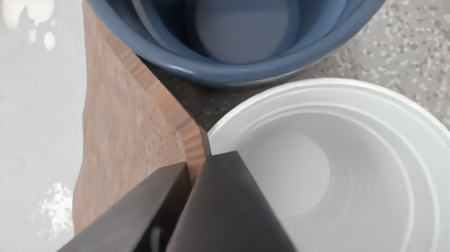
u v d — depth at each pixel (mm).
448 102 199
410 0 197
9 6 1135
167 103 86
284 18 196
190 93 207
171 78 207
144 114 119
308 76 203
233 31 198
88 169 178
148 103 115
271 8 196
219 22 198
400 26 199
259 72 85
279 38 197
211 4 198
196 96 207
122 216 54
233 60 199
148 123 115
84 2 196
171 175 71
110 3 89
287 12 195
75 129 1146
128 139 131
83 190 178
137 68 94
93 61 188
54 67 1139
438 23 197
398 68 200
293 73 91
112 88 158
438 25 197
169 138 100
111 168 142
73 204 201
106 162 151
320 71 202
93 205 157
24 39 1139
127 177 124
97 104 179
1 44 1144
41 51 1138
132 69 94
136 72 93
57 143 1152
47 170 1159
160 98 87
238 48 198
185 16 194
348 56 201
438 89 199
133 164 120
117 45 99
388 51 200
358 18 83
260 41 197
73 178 1156
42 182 1163
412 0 197
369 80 201
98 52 177
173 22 163
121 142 138
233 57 199
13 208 1173
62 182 1159
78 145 1149
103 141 162
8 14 1137
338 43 84
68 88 1140
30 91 1148
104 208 144
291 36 194
